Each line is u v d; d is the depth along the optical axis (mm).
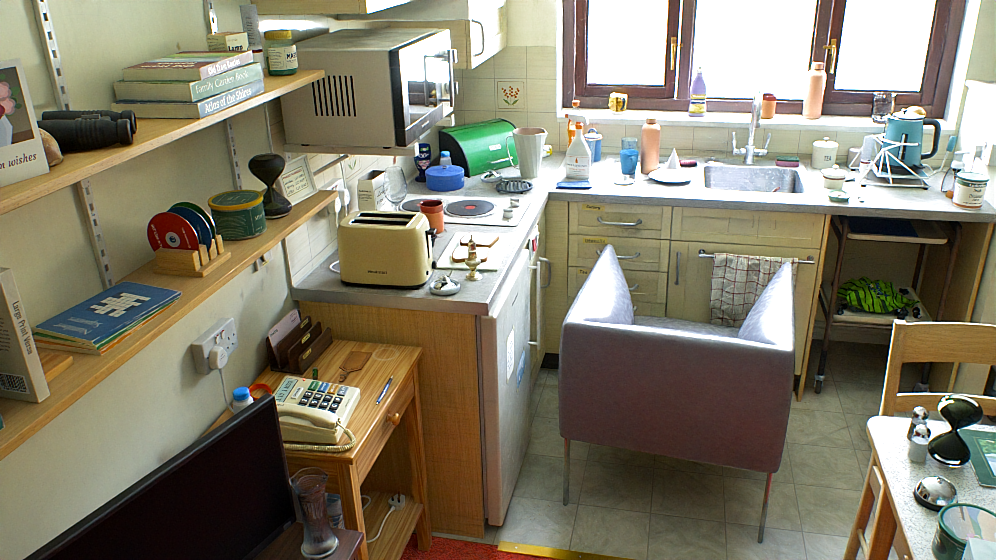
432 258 2343
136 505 1362
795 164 3309
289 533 1830
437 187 3119
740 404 2301
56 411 1156
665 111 3602
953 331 2062
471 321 2228
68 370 1248
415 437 2333
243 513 1612
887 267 3526
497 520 2546
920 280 3517
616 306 2605
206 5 1793
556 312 3326
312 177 2056
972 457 1713
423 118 2201
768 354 2223
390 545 2273
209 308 1909
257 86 1675
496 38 3282
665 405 2384
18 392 1162
